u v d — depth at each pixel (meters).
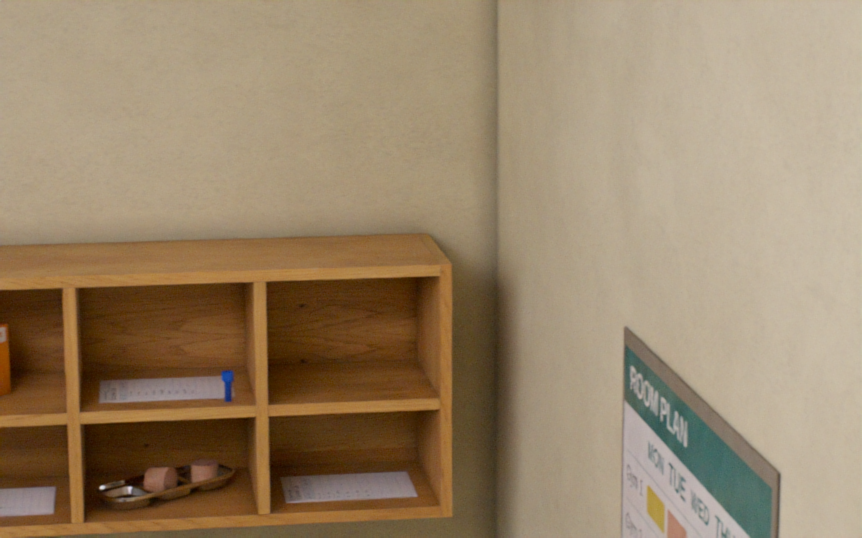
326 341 3.693
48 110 3.554
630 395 2.728
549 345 3.269
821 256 1.973
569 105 3.065
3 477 3.658
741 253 2.230
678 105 2.464
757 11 2.147
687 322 2.455
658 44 2.546
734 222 2.252
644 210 2.642
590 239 2.955
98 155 3.580
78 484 3.402
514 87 3.491
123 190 3.598
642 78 2.630
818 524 2.007
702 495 2.397
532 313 3.398
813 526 2.022
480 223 3.700
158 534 3.726
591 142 2.929
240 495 3.557
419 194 3.674
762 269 2.158
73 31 3.534
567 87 3.075
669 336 2.539
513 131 3.512
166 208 3.615
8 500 3.522
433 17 3.617
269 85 3.599
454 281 3.714
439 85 3.642
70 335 3.353
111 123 3.573
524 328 3.471
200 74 3.579
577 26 2.994
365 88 3.624
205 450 3.700
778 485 2.120
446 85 3.643
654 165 2.584
